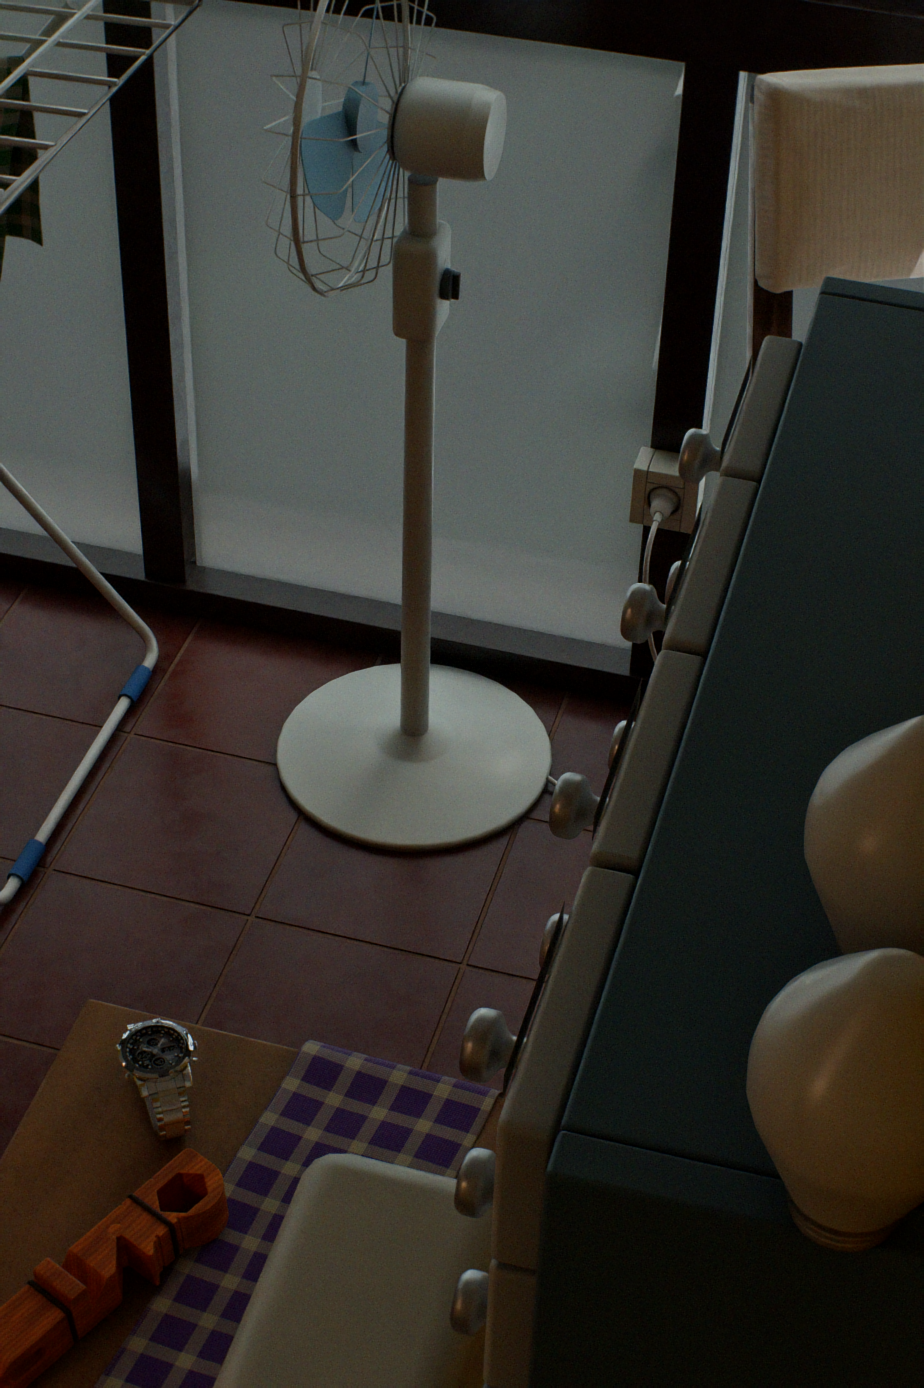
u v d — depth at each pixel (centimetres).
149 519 288.5
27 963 246.1
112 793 268.2
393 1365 89.1
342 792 266.5
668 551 269.0
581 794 71.6
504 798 267.1
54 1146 132.9
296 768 270.3
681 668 73.1
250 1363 89.0
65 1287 120.3
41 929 250.2
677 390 254.4
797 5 220.7
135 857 259.8
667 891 62.6
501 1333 64.3
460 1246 93.9
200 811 266.2
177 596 294.0
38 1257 126.5
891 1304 54.4
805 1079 48.6
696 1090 57.0
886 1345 55.5
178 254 266.3
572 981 62.2
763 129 197.6
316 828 264.6
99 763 272.3
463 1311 71.9
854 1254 53.5
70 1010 240.9
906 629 72.3
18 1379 118.8
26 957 246.8
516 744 274.3
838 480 78.8
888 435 81.2
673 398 255.2
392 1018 241.7
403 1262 93.1
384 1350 89.6
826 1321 55.5
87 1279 122.4
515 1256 61.7
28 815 264.7
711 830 64.6
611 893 64.9
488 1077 63.8
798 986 50.4
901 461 79.9
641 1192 54.4
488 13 230.6
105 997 242.6
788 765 66.9
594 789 271.4
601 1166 55.0
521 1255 61.6
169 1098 130.9
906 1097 47.9
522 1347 64.5
